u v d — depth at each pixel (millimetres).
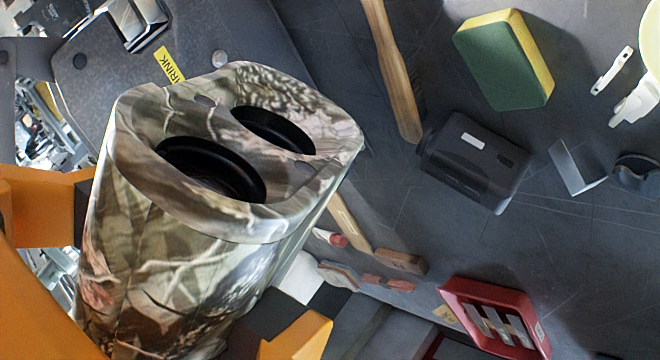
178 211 66
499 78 461
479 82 480
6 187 81
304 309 93
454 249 840
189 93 97
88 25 421
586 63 427
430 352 3941
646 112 410
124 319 76
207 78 105
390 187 805
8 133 377
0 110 366
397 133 683
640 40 302
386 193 828
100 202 71
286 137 127
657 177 450
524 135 545
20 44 379
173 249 68
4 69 363
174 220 67
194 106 95
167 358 79
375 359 3894
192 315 75
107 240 71
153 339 76
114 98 461
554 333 874
